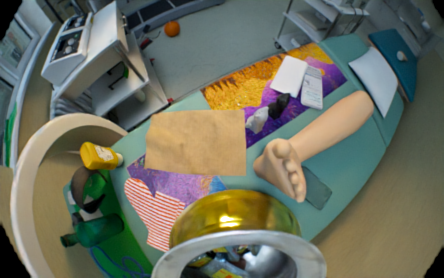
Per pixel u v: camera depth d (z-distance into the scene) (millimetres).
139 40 1409
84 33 382
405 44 772
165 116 429
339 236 386
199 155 398
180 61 1305
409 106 586
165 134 404
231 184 388
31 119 269
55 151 251
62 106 471
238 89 452
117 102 709
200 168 389
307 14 880
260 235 142
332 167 397
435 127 200
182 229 223
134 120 1015
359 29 1657
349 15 559
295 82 430
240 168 396
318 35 856
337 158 404
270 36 1404
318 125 337
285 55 493
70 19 348
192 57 1315
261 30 1427
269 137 419
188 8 1397
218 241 145
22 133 193
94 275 240
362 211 402
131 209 362
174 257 137
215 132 416
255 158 405
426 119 305
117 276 278
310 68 460
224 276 240
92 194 361
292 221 239
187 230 212
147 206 361
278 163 185
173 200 369
